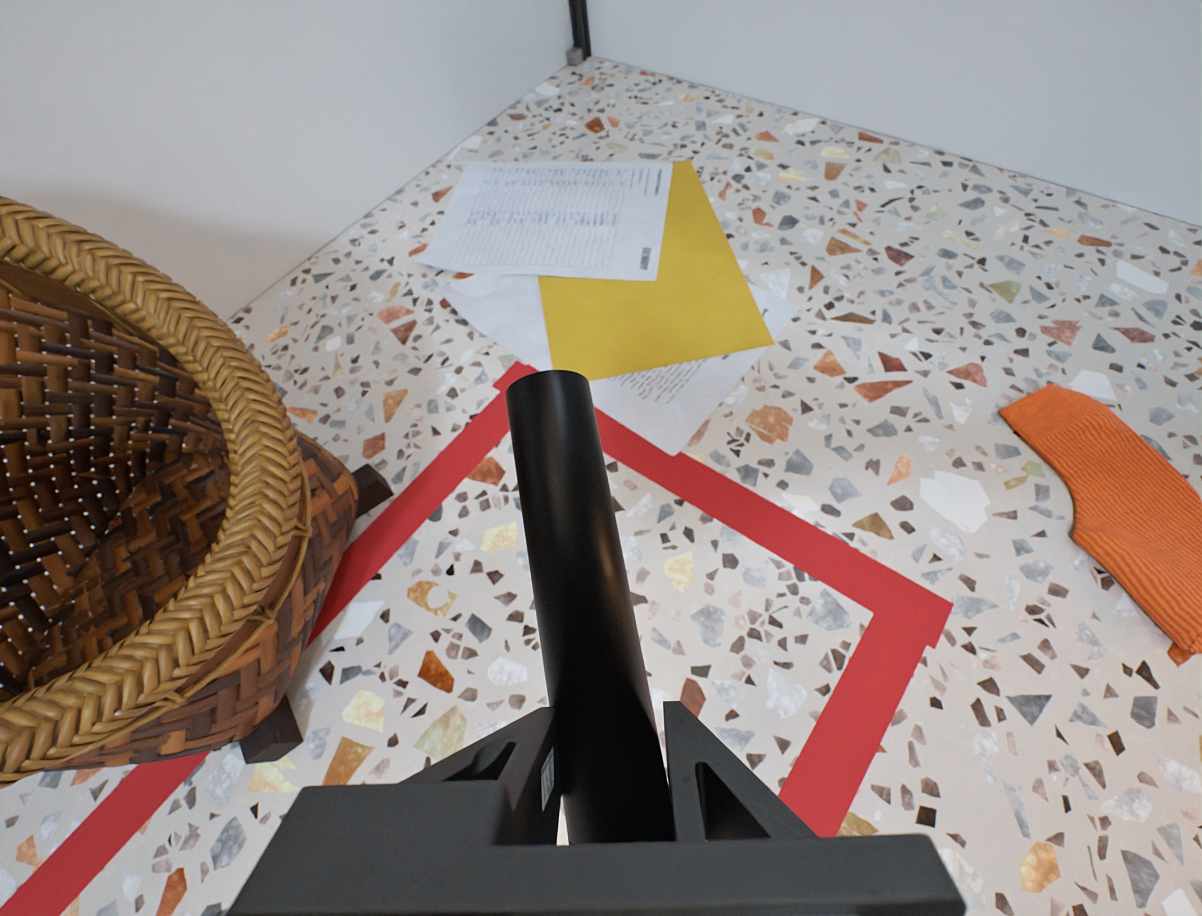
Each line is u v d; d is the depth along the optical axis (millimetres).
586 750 107
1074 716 318
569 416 130
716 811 100
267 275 573
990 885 284
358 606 394
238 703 298
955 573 366
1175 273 476
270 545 252
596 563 119
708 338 487
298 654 335
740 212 570
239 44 450
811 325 485
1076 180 535
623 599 121
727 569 382
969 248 514
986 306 477
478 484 435
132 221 453
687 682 348
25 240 243
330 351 526
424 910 57
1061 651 336
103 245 258
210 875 320
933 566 369
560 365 487
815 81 616
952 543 376
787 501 403
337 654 378
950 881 55
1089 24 446
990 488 393
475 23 617
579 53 750
